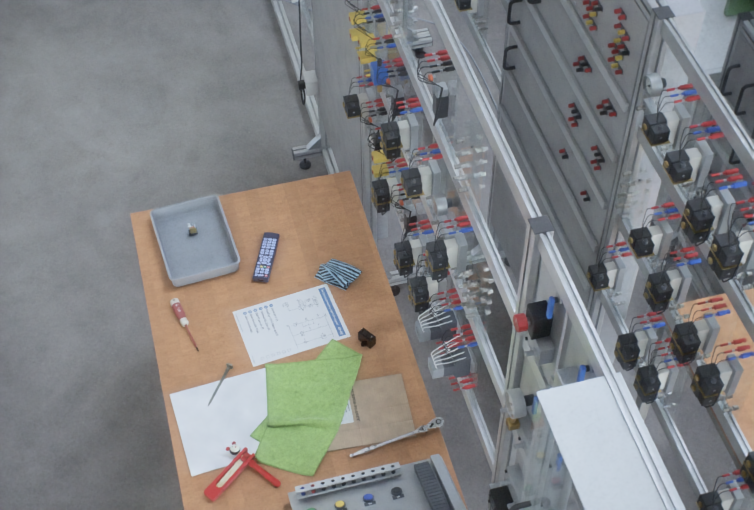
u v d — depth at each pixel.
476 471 4.089
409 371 3.411
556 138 3.489
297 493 3.081
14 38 5.501
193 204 3.766
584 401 2.028
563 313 2.237
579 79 3.206
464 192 2.767
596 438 1.982
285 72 5.360
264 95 5.265
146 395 4.279
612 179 3.121
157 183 4.930
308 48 5.463
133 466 4.097
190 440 3.261
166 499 4.018
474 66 5.389
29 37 5.506
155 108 5.211
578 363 2.211
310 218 3.776
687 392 4.293
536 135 3.627
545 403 2.025
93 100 5.242
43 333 4.449
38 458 4.116
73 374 4.334
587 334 2.111
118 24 5.566
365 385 3.375
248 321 3.520
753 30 3.712
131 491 4.037
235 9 5.637
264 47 5.466
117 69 5.370
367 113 3.677
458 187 2.806
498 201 4.243
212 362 3.428
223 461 3.220
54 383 4.310
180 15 5.608
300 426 3.286
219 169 4.982
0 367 4.353
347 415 3.312
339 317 3.530
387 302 3.566
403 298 4.557
